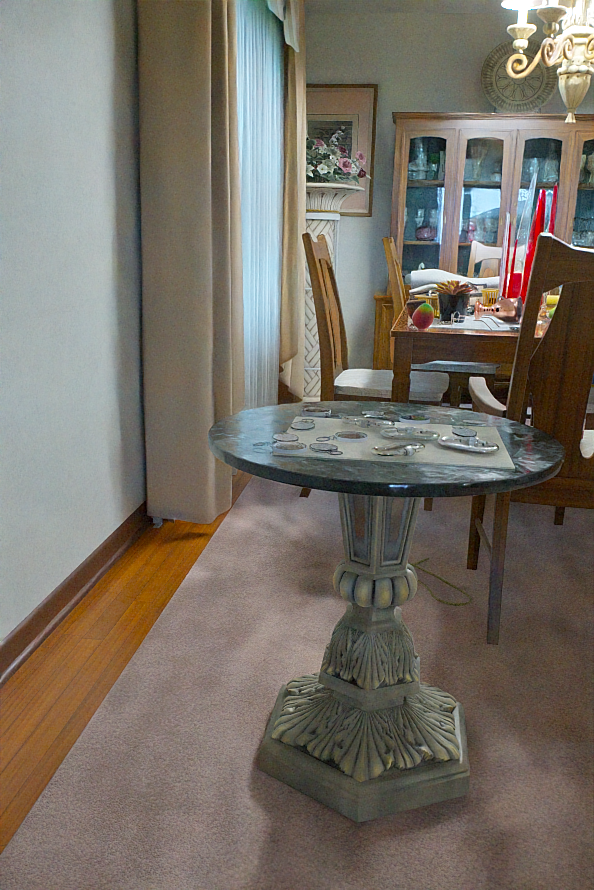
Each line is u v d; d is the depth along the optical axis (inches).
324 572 101.06
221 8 99.32
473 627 87.61
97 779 61.34
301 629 86.02
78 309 89.17
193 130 101.22
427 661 80.17
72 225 86.27
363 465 51.18
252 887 51.53
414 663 62.86
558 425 80.80
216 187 104.75
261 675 76.69
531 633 86.63
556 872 53.50
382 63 207.81
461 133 194.44
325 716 62.45
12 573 77.16
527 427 63.42
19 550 78.34
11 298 73.79
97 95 90.98
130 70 100.99
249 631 85.25
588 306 75.46
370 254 219.22
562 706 72.96
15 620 78.36
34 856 53.57
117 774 61.98
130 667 77.43
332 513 123.19
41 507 82.70
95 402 95.80
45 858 53.42
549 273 74.82
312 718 62.69
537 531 117.95
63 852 53.99
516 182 195.54
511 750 66.36
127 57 99.68
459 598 94.73
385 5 198.38
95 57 89.78
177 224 105.04
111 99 95.24
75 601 90.92
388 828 57.09
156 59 100.92
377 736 60.40
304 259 185.11
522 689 75.58
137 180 105.97
